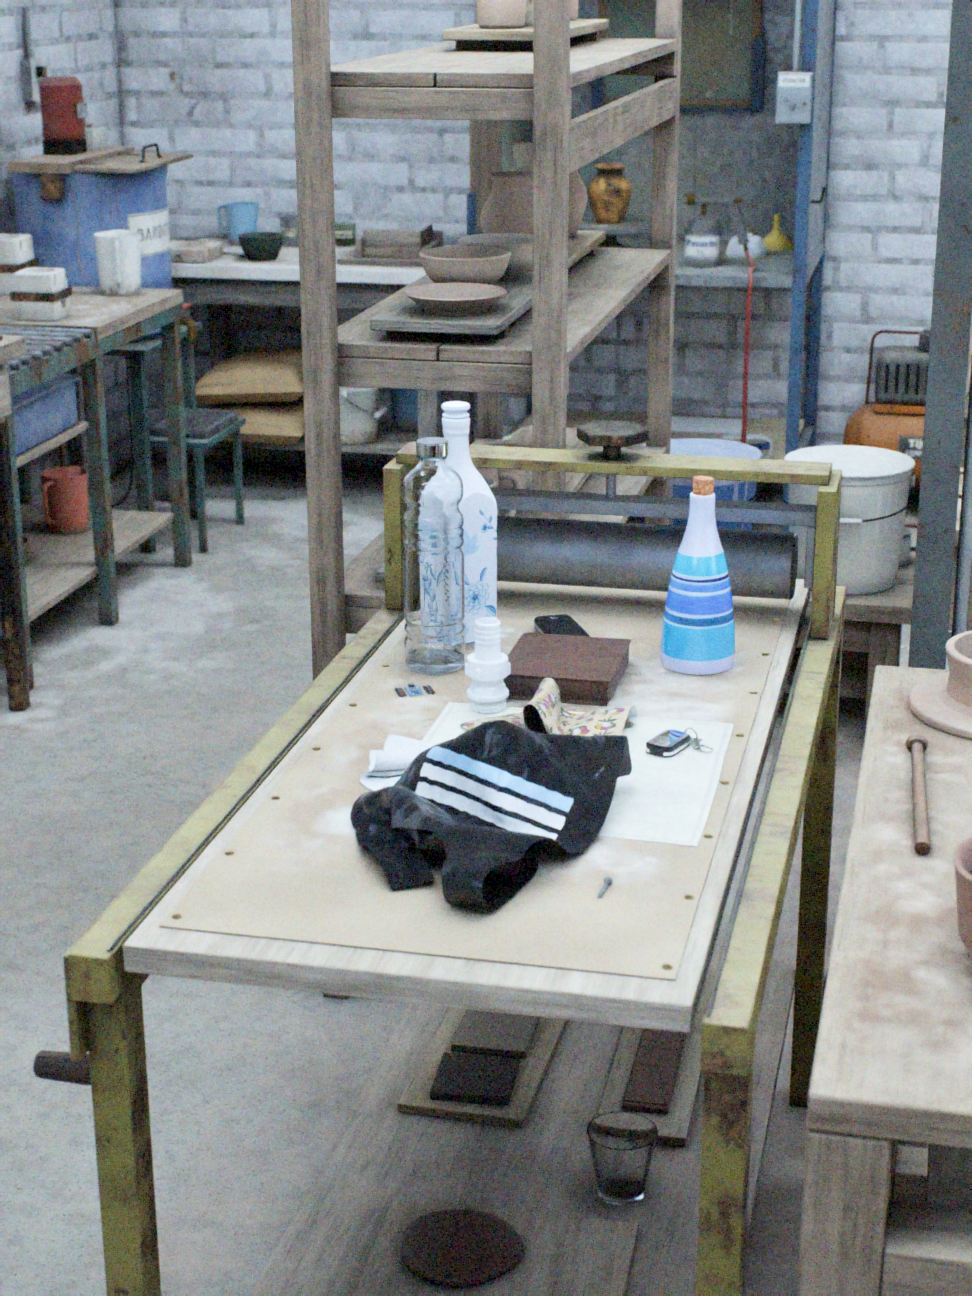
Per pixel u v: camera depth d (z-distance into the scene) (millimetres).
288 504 6542
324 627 3269
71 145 5844
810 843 3014
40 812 4234
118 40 6686
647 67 3983
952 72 2561
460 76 2995
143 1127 1998
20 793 4329
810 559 2737
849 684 4648
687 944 1881
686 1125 2674
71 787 4358
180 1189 2953
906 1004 1851
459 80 2998
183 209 6816
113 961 1894
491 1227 2435
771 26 6198
